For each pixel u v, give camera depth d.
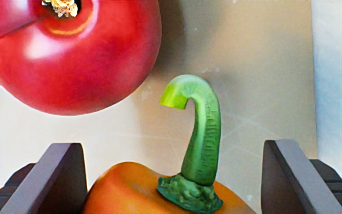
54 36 0.101
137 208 0.080
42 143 0.174
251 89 0.183
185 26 0.166
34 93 0.109
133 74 0.114
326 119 0.183
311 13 0.175
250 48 0.176
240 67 0.178
